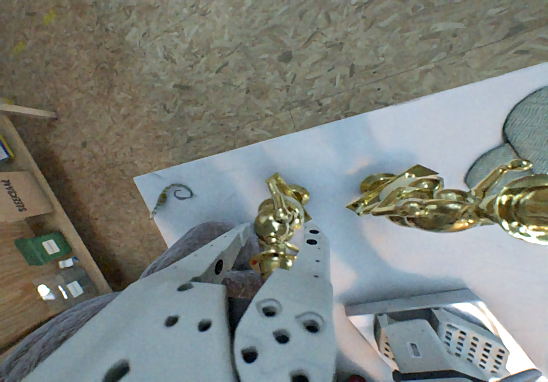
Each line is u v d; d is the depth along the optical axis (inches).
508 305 7.05
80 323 3.48
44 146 48.08
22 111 38.21
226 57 28.28
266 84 27.64
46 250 39.47
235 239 3.89
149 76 33.17
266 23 25.45
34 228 43.88
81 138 43.03
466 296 7.01
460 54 20.67
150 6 29.60
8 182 36.00
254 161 8.52
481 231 6.65
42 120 45.42
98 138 41.36
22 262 45.94
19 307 43.65
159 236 44.41
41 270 48.31
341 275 8.81
